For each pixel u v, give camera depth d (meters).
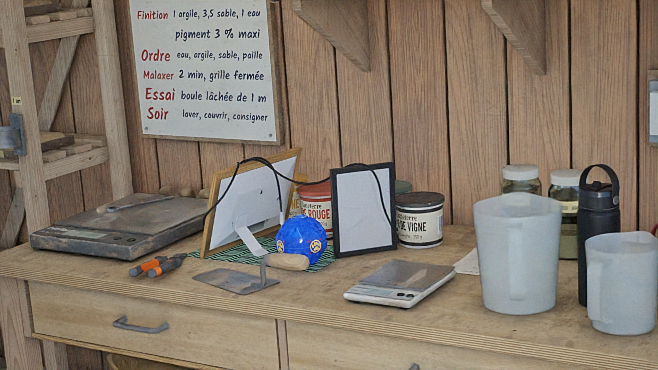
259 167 2.418
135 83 2.914
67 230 2.538
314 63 2.645
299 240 2.238
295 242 2.238
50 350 2.801
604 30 2.272
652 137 2.216
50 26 2.762
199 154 2.897
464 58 2.444
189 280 2.256
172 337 2.265
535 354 1.825
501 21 2.140
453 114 2.489
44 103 3.103
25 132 2.667
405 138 2.566
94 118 3.048
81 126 3.080
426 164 2.554
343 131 2.648
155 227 2.497
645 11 2.221
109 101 2.924
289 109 2.712
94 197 3.117
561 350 1.799
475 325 1.915
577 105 2.338
